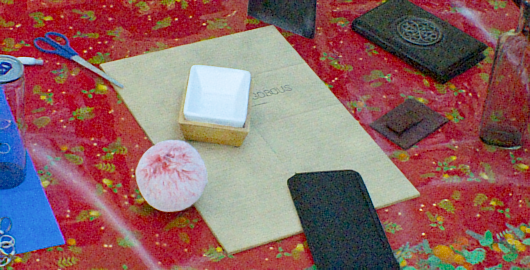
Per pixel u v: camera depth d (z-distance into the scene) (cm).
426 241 172.9
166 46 201.5
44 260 163.0
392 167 183.4
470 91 200.4
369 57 204.8
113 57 197.8
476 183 183.3
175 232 169.3
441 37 207.2
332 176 177.6
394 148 187.6
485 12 218.5
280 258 167.5
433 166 185.3
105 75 192.6
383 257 167.2
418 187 181.4
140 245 166.8
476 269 169.6
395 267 167.0
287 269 166.1
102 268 162.9
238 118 180.1
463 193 181.2
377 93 197.6
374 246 168.5
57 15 205.1
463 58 203.2
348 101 195.3
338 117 191.1
